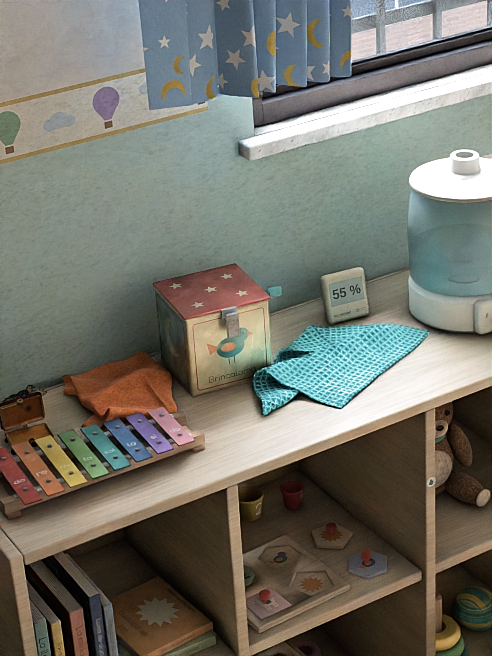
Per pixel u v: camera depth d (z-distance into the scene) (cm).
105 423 211.2
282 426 213.1
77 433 214.7
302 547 237.2
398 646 245.6
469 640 263.3
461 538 238.5
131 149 220.5
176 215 228.8
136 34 214.0
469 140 253.4
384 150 244.9
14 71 206.5
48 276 221.3
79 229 221.0
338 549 237.9
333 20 210.5
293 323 239.8
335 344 228.8
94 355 230.6
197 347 218.2
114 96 215.8
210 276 226.4
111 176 220.5
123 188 222.3
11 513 197.2
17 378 225.0
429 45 248.7
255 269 240.4
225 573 212.5
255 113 233.0
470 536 238.8
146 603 224.0
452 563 234.9
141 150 221.5
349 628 258.9
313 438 209.9
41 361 226.1
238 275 226.2
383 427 229.5
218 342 219.2
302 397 219.7
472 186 224.6
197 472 204.2
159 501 198.7
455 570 280.7
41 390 215.2
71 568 207.4
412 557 233.3
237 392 222.1
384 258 253.4
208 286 223.5
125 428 209.8
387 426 228.4
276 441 209.8
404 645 243.7
